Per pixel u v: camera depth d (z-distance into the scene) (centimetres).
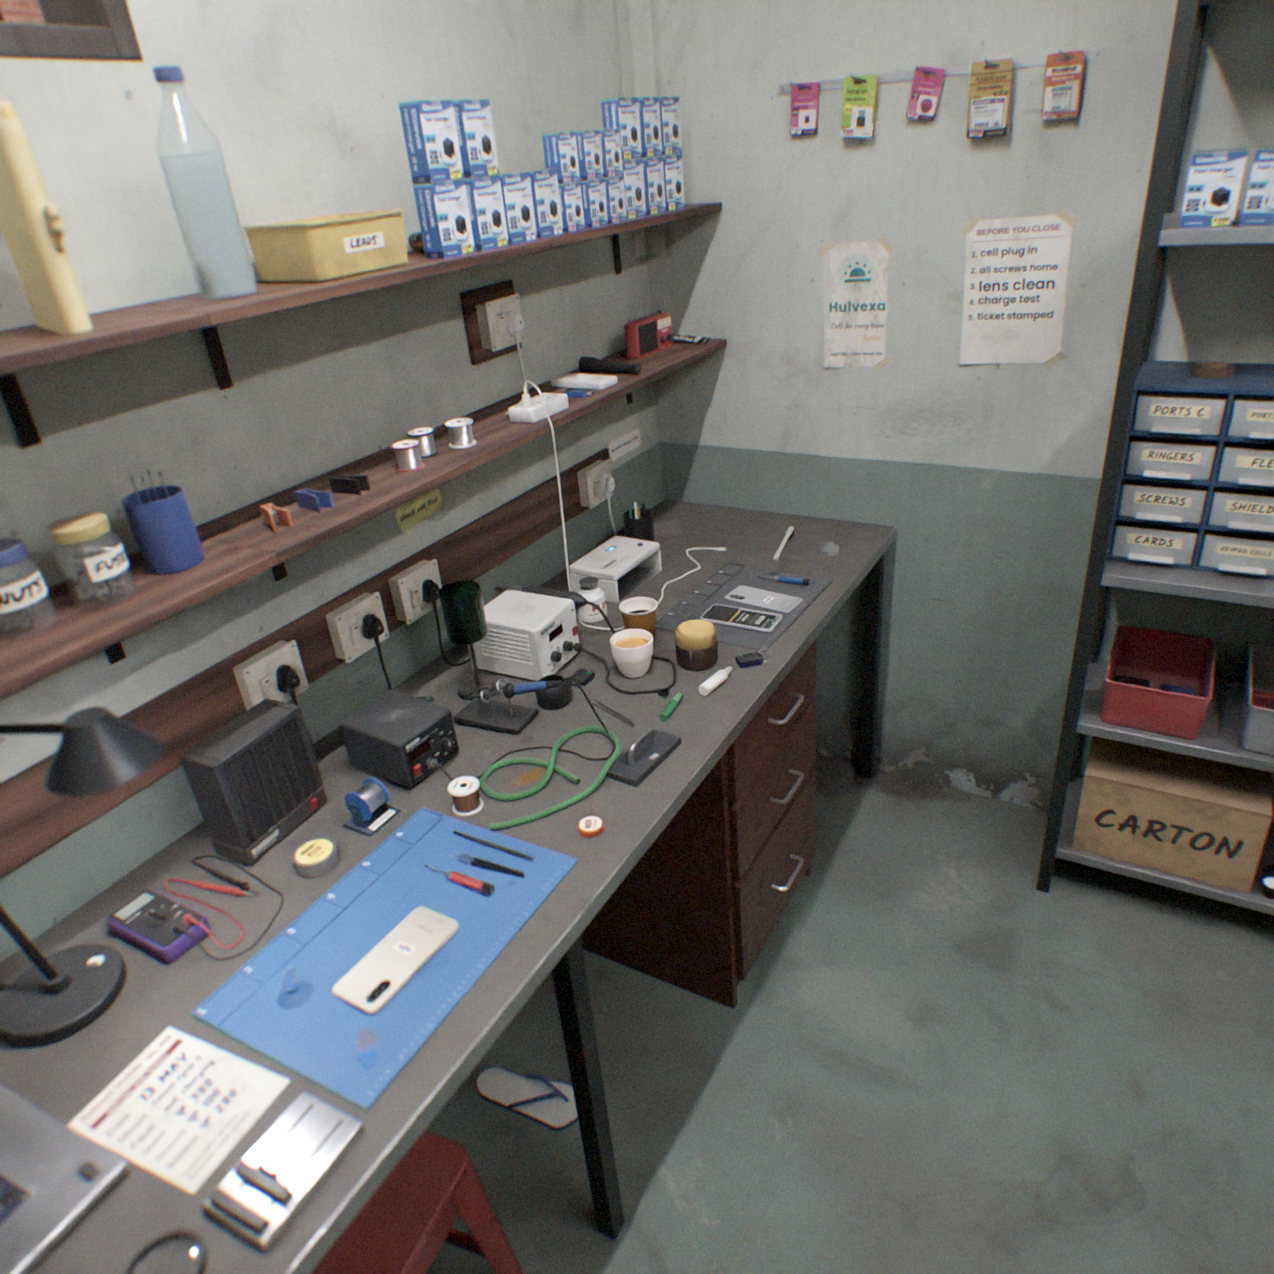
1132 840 211.0
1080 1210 161.0
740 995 207.0
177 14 125.6
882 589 245.5
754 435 246.5
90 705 131.7
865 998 203.6
